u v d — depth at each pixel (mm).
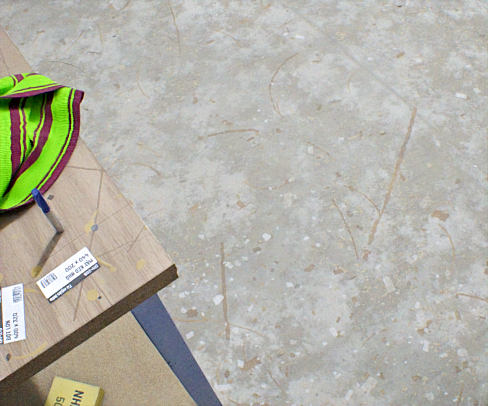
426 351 1455
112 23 2247
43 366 685
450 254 1582
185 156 1867
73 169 793
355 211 1689
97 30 2238
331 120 1867
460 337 1460
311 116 1885
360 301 1549
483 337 1451
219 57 2072
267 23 2132
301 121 1880
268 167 1805
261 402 1446
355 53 2003
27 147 787
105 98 2043
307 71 1986
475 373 1407
